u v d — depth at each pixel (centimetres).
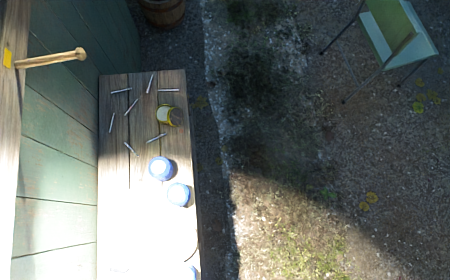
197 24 231.4
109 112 119.7
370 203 198.2
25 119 71.0
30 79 74.7
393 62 176.9
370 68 225.2
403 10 142.0
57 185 83.0
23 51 68.9
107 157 114.8
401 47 151.5
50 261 76.1
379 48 178.9
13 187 61.1
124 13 180.0
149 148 116.2
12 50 64.8
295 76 221.5
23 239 66.2
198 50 225.4
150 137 117.4
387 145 209.3
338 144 208.5
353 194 199.5
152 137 117.5
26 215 68.0
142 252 105.7
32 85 75.3
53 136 83.2
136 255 105.4
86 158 104.4
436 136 212.1
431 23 237.6
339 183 201.2
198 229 148.8
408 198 199.8
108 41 142.4
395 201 199.0
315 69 223.7
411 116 215.6
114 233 107.5
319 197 198.1
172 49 224.9
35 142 74.3
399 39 151.0
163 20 215.1
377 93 219.8
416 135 211.9
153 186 112.4
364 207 196.9
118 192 111.4
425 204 199.0
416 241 192.5
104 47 135.5
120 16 169.9
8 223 58.6
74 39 103.5
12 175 61.1
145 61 221.6
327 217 195.0
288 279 184.3
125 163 114.4
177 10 211.4
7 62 62.7
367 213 196.4
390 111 216.3
